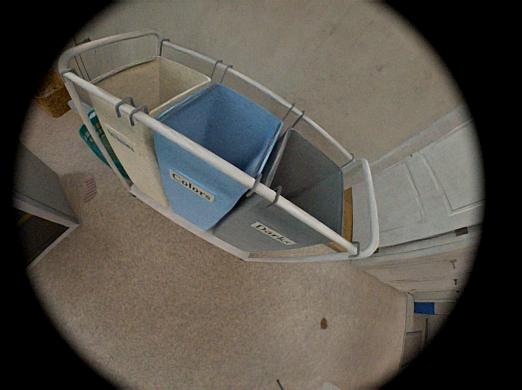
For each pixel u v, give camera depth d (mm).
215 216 473
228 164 201
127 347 426
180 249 782
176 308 635
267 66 353
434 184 769
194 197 414
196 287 729
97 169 715
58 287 379
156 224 778
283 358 688
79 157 672
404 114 276
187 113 333
